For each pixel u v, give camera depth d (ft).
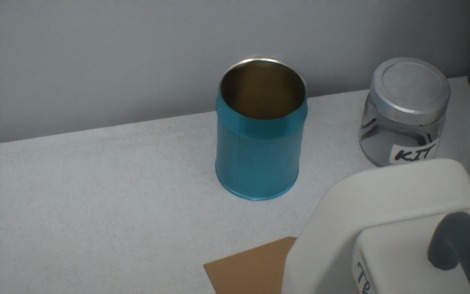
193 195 2.182
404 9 2.301
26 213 2.138
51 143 2.308
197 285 1.991
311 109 2.401
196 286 1.989
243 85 2.154
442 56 2.480
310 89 2.471
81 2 2.056
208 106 2.435
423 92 2.099
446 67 2.522
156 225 2.114
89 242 2.076
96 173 2.233
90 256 2.047
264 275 2.005
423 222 1.342
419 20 2.345
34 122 2.334
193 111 2.438
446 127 2.355
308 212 2.143
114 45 2.186
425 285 1.256
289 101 2.158
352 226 1.364
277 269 2.017
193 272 2.017
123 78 2.282
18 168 2.244
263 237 2.089
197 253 2.055
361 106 2.411
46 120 2.338
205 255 2.051
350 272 1.452
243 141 2.014
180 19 2.167
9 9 2.022
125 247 2.067
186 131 2.340
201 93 2.389
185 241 2.080
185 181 2.215
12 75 2.186
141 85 2.316
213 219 2.128
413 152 2.147
